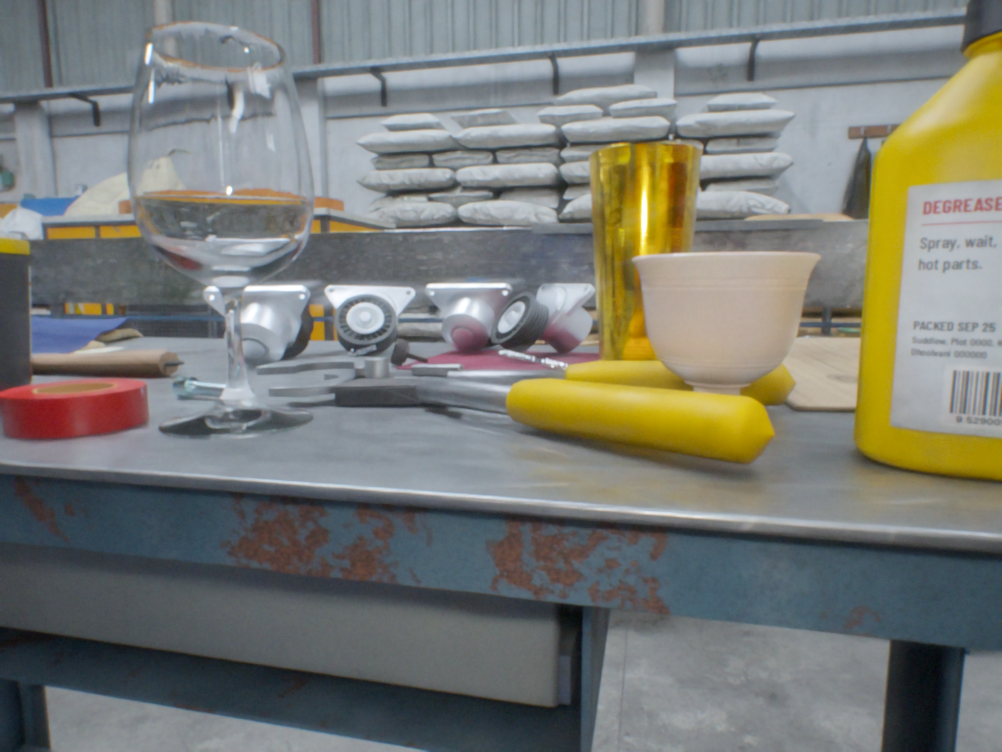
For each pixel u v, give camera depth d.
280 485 0.237
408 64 5.305
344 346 0.631
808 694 1.459
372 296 0.639
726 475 0.243
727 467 0.253
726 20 5.219
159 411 0.369
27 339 0.410
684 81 5.103
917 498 0.216
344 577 0.259
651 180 0.393
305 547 0.261
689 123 4.161
